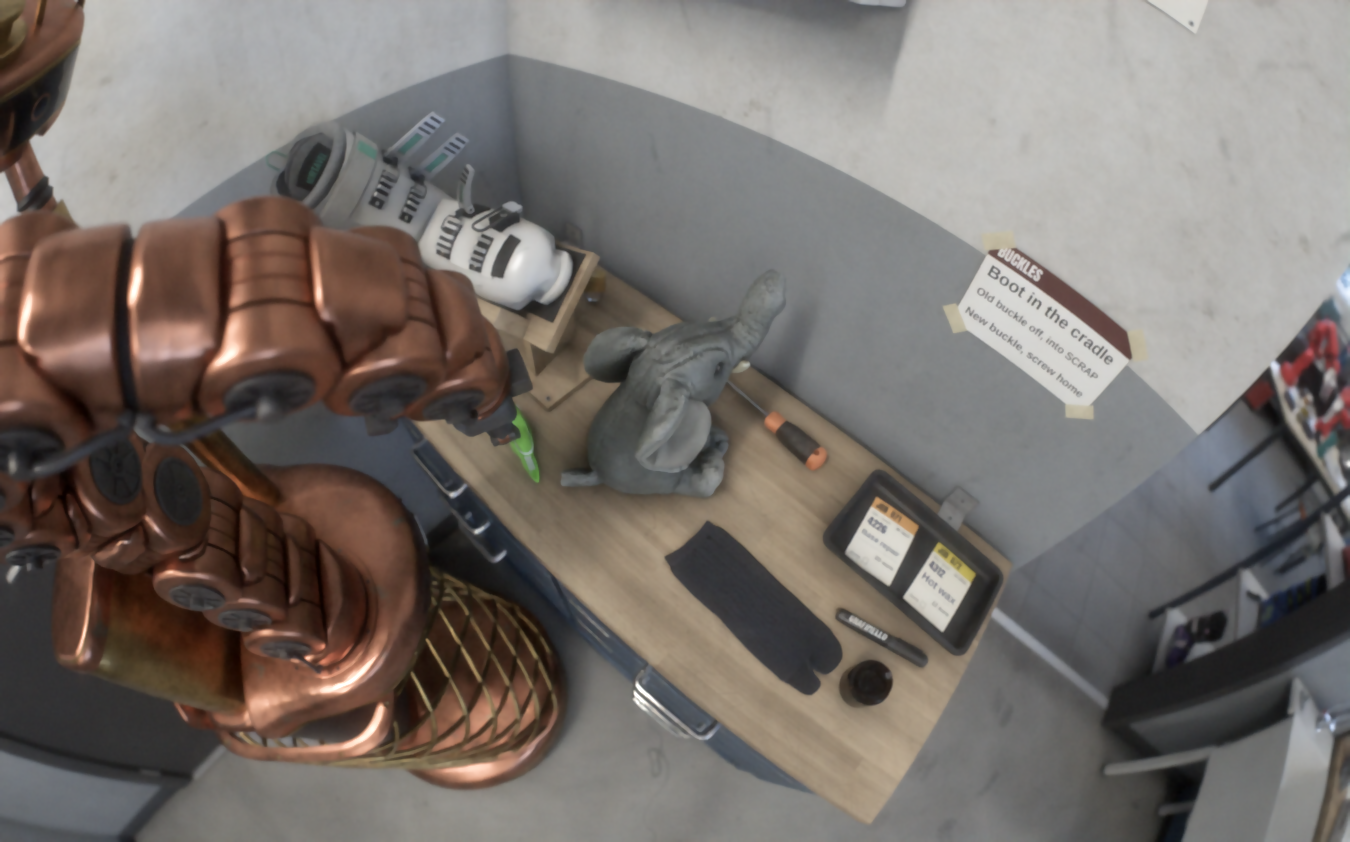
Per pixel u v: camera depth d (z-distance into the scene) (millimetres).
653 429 497
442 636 1143
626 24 531
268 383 166
